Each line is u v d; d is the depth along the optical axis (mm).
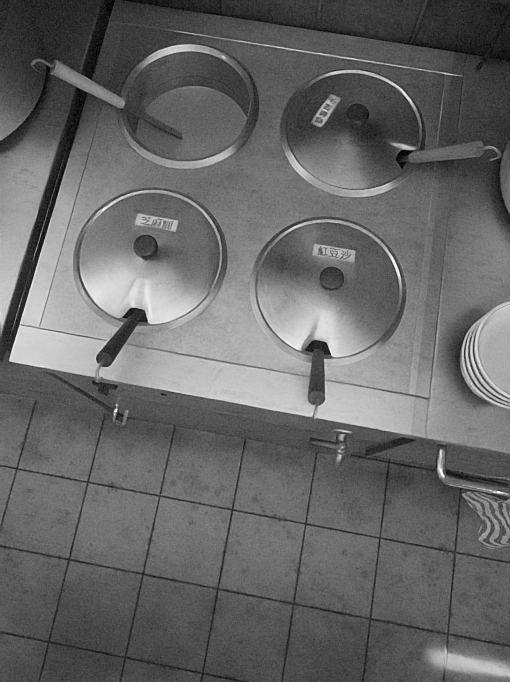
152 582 1513
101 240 837
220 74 962
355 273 822
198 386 794
